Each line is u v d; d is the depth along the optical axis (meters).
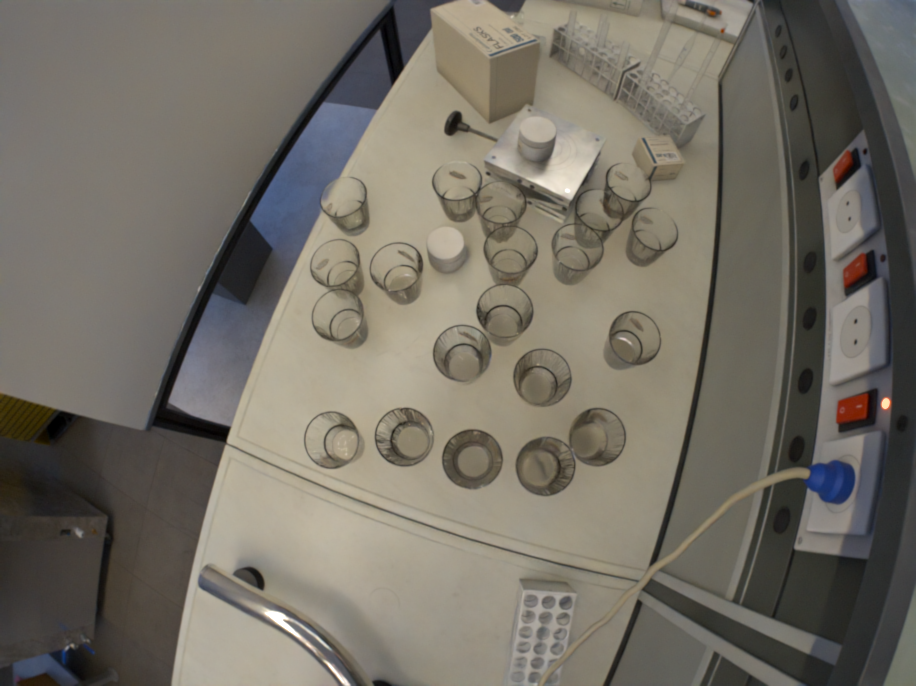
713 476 0.600
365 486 0.737
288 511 0.725
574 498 0.728
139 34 0.462
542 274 0.828
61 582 1.143
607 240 0.846
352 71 2.133
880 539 0.164
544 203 0.835
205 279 0.908
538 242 0.845
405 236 0.851
